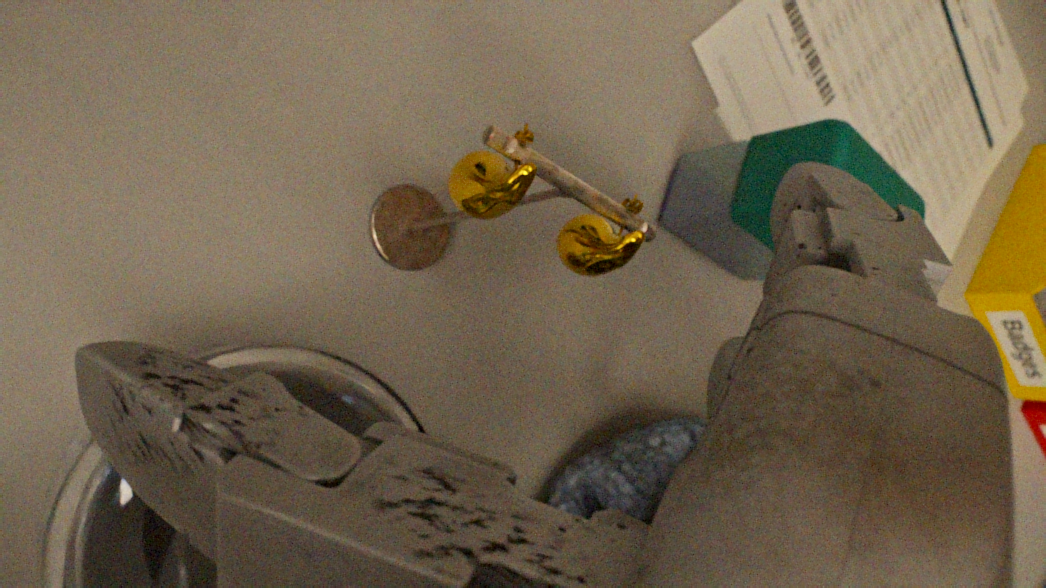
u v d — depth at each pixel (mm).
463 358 269
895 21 449
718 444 90
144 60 211
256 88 229
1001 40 535
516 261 284
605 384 309
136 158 209
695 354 342
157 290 211
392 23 256
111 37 206
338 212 243
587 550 96
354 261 246
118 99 207
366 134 249
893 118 445
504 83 283
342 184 244
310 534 91
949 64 487
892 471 82
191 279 216
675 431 282
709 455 90
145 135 210
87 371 119
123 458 118
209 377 115
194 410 105
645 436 285
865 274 124
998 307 488
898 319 105
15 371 192
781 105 381
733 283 359
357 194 247
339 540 90
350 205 245
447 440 265
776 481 82
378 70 252
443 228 262
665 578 78
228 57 224
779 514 79
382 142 253
